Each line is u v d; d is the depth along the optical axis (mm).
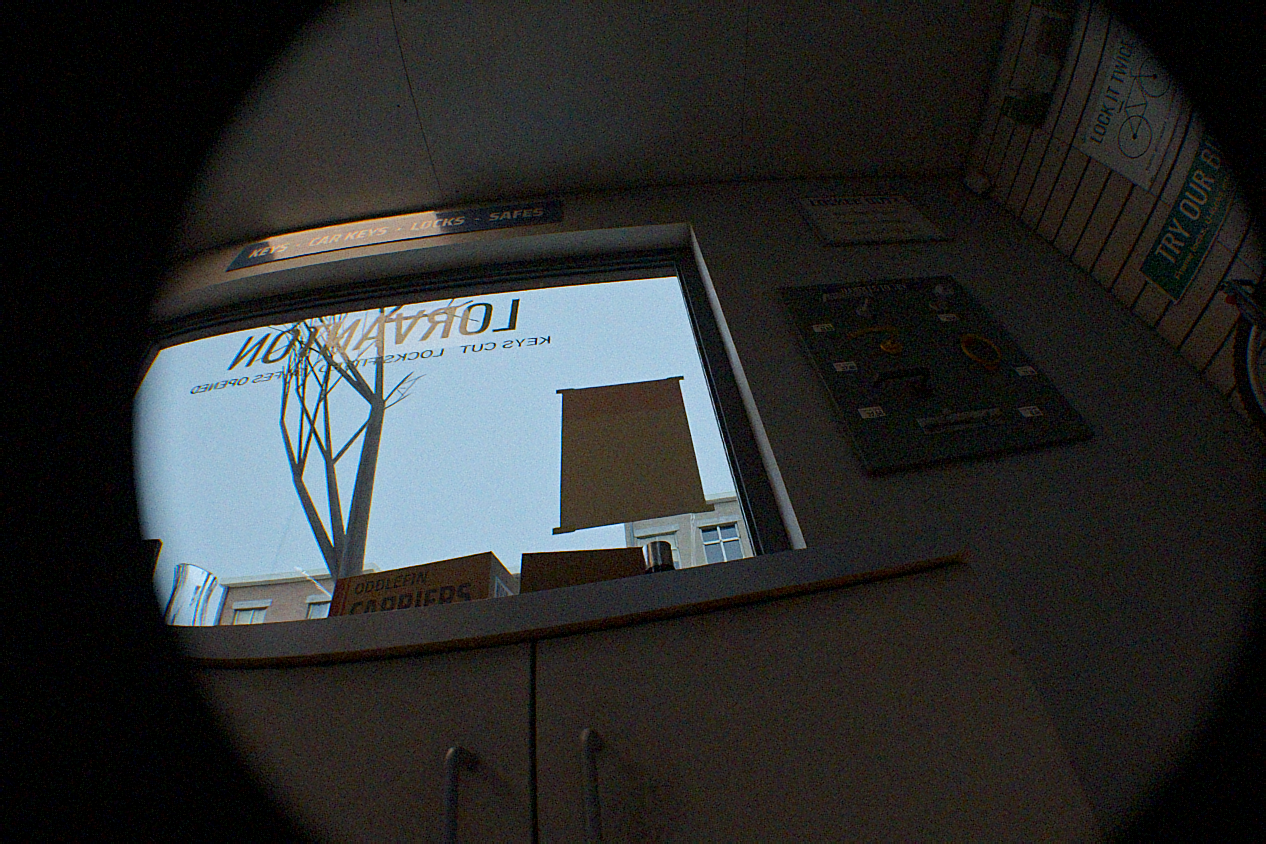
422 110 1527
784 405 1079
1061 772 290
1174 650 710
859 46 1639
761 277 1437
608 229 1635
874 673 339
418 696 319
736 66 1630
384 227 1648
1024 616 762
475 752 298
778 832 274
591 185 1837
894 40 1638
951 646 351
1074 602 776
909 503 910
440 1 1310
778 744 308
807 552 387
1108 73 1274
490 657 340
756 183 1921
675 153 1812
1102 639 731
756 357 1189
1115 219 1397
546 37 1458
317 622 335
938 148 1966
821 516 888
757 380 1133
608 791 287
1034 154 1663
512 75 1517
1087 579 804
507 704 319
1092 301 1420
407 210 1753
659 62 1579
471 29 1392
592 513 1011
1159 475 962
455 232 1609
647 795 286
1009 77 1689
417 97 1494
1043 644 730
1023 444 986
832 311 1288
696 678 336
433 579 468
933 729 313
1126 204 1346
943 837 269
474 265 1628
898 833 272
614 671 337
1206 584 787
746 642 353
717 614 367
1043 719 314
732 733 312
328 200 1651
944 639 355
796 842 270
